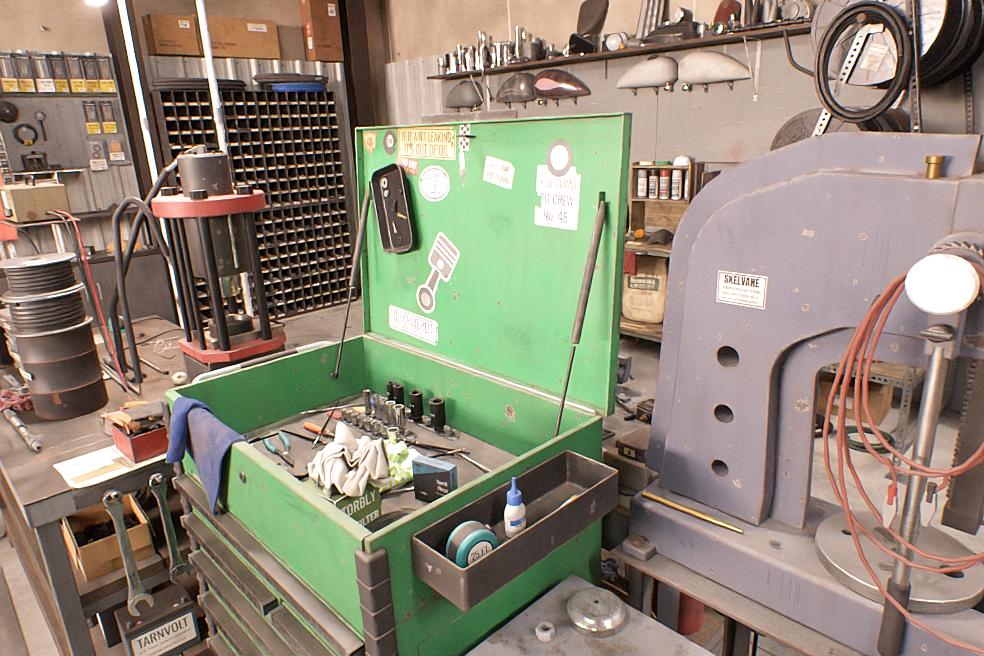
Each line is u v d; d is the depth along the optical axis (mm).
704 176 4341
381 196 1730
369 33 6997
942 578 988
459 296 1585
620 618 1099
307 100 6145
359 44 6604
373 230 1806
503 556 950
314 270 6533
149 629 1944
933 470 819
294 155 6151
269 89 6222
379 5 7017
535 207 1357
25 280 1915
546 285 1372
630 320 4894
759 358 1094
